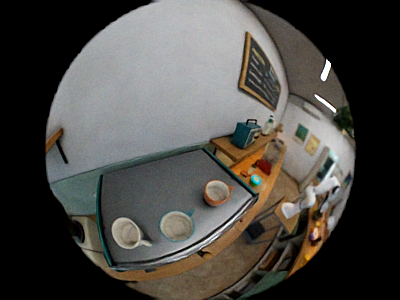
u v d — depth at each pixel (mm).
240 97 548
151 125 340
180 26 110
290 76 859
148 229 157
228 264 523
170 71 252
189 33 154
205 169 399
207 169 401
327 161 823
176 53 209
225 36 206
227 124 628
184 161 421
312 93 672
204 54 259
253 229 883
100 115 177
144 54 152
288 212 489
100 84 116
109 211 143
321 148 1088
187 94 353
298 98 1491
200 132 524
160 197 254
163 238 148
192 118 441
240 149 547
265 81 572
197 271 428
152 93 269
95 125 176
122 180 259
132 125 288
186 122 434
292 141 2151
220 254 704
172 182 314
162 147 430
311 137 1434
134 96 234
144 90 244
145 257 80
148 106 289
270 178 1004
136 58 146
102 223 96
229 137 677
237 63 362
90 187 215
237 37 220
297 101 1572
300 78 633
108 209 146
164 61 212
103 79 114
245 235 887
